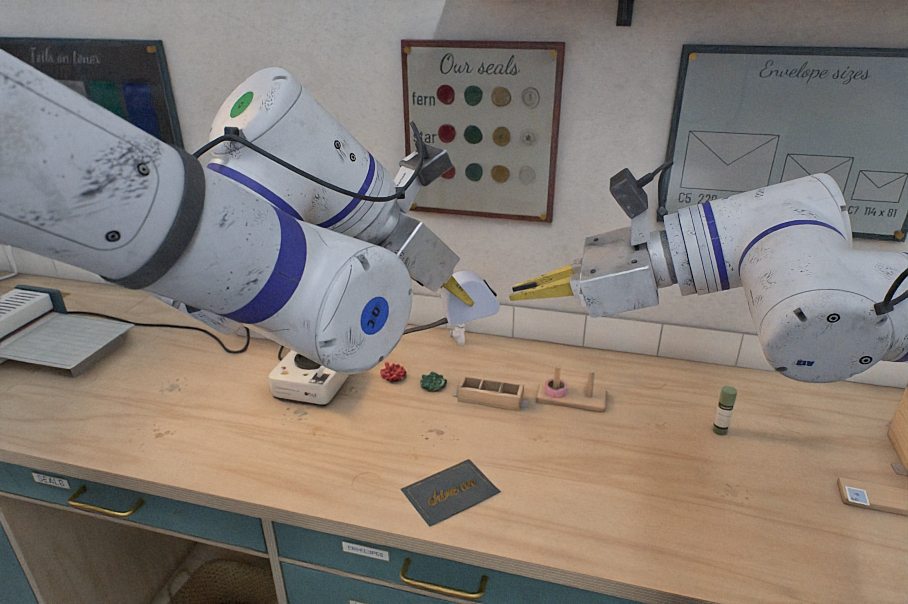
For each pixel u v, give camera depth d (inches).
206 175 14.93
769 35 39.27
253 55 48.78
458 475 39.20
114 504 43.64
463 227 50.69
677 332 49.59
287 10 46.50
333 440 42.25
